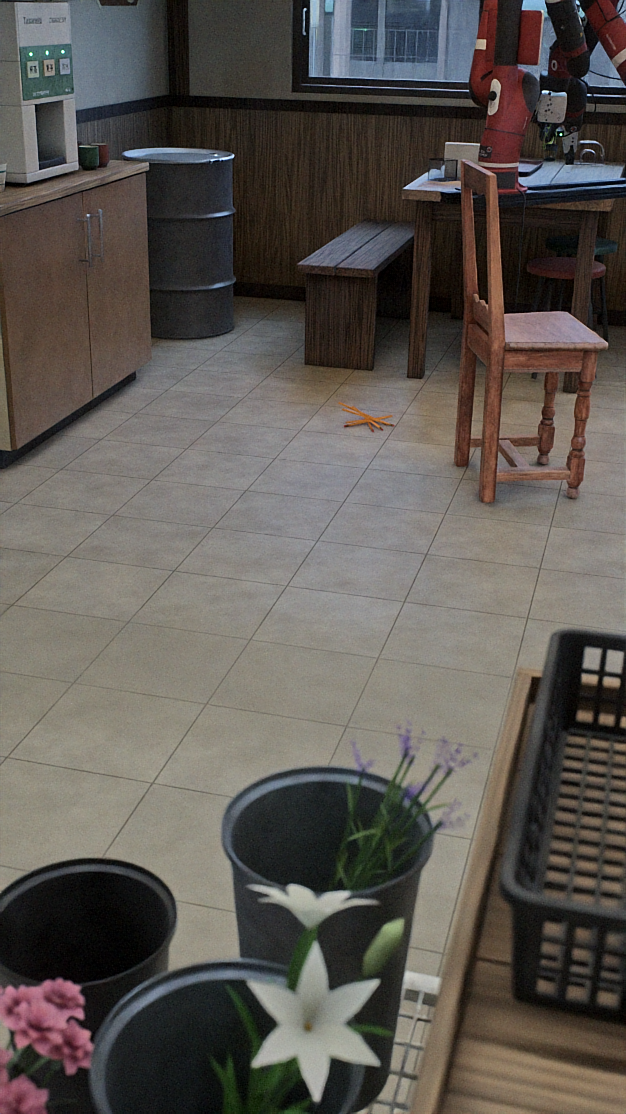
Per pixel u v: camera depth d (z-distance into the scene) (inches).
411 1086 66.89
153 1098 39.62
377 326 222.10
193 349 205.40
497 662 110.00
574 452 144.19
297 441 163.79
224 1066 40.62
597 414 177.00
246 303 236.93
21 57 145.47
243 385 186.92
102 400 178.02
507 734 43.96
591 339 139.30
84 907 55.25
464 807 90.13
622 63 172.14
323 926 43.54
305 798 49.74
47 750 95.90
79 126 198.17
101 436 164.16
